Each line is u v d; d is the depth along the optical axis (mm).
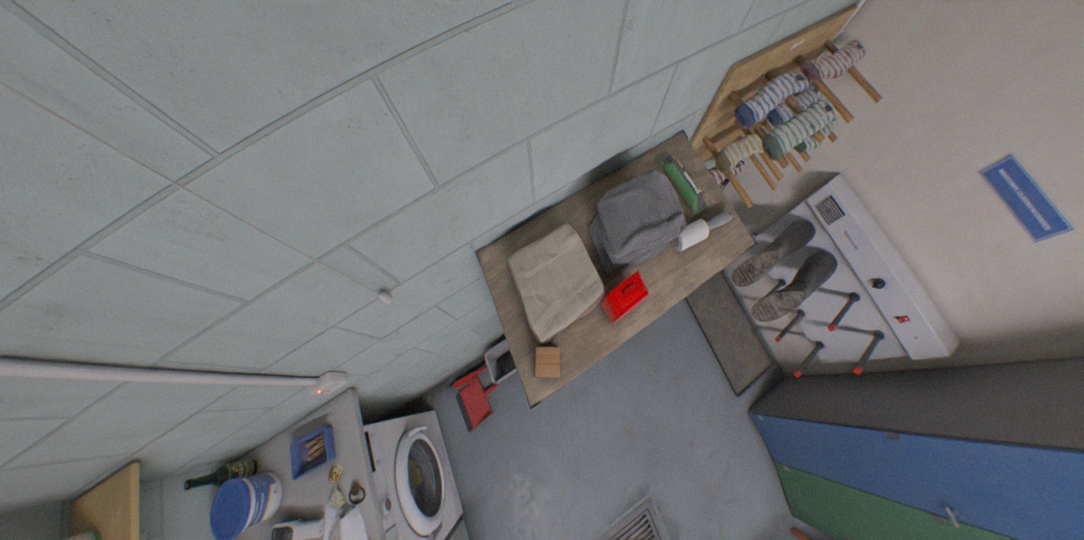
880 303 1104
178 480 816
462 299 1018
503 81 438
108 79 199
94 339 347
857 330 1264
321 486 968
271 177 347
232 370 590
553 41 429
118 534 552
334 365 857
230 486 839
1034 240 691
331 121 341
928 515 895
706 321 2013
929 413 900
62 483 516
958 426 786
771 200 1555
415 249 644
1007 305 788
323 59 289
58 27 164
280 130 314
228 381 576
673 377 1909
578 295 674
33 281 254
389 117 381
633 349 1971
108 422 475
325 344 734
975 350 901
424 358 1306
